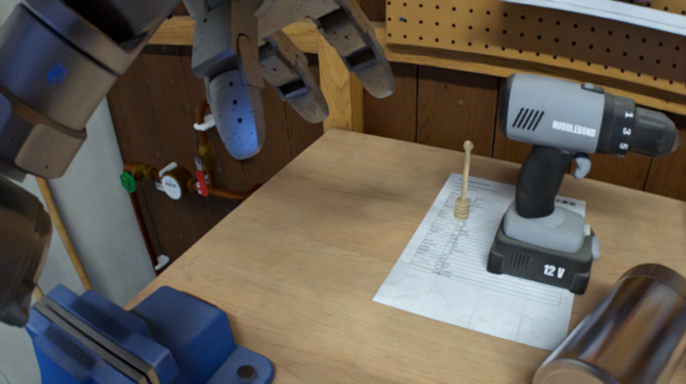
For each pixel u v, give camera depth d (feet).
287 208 2.211
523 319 1.560
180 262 1.907
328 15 1.020
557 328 1.508
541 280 1.675
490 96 2.561
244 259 1.914
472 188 2.281
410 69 2.705
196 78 3.508
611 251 1.822
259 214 2.180
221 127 0.753
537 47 2.068
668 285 1.165
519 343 1.476
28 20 0.486
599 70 1.972
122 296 4.847
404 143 2.712
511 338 1.495
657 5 1.684
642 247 1.822
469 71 2.387
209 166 3.384
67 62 0.516
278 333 1.578
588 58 1.972
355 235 2.020
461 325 1.564
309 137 3.294
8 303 0.532
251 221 2.136
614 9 1.543
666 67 1.794
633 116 1.285
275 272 1.842
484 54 2.300
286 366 1.458
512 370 1.386
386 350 1.498
